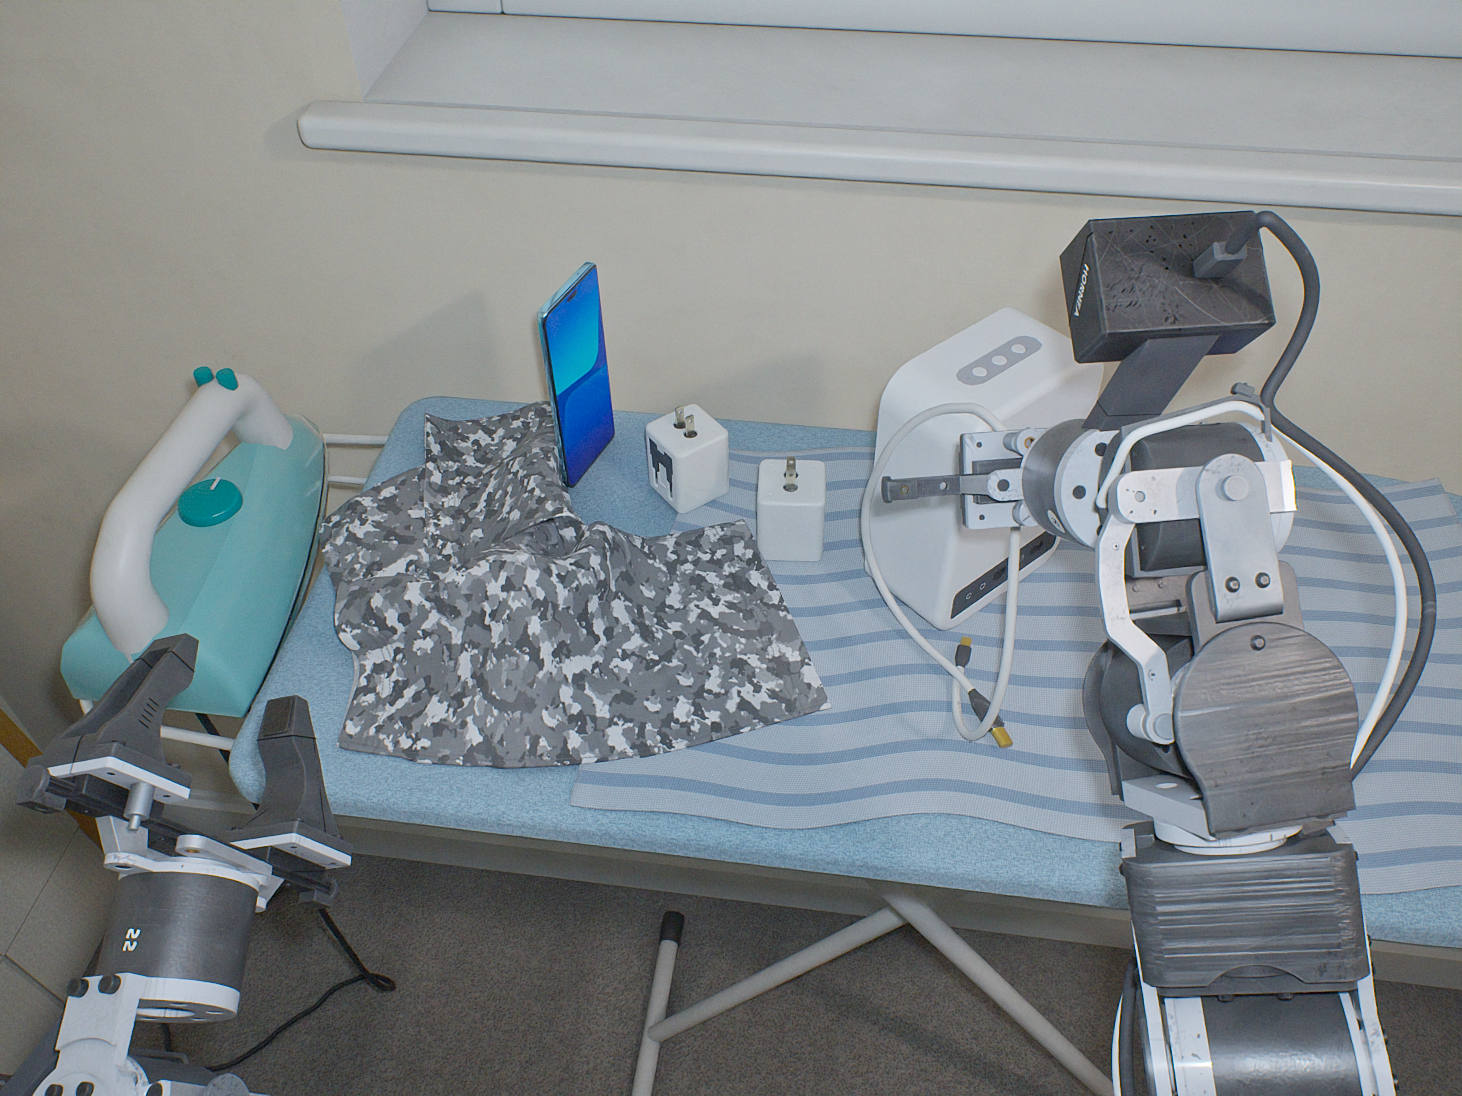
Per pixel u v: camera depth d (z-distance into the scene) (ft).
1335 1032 1.408
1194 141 2.655
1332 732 1.371
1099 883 2.226
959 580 2.488
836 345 3.172
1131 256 1.455
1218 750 1.360
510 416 3.137
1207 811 1.359
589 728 2.438
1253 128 2.692
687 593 2.708
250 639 2.556
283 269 3.248
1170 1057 1.508
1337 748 1.371
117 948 1.571
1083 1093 4.741
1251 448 1.450
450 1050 4.891
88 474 3.962
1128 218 1.466
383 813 2.390
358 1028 4.958
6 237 3.302
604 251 3.064
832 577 2.747
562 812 2.340
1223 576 1.371
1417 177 2.539
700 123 2.744
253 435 2.792
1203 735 1.359
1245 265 1.463
